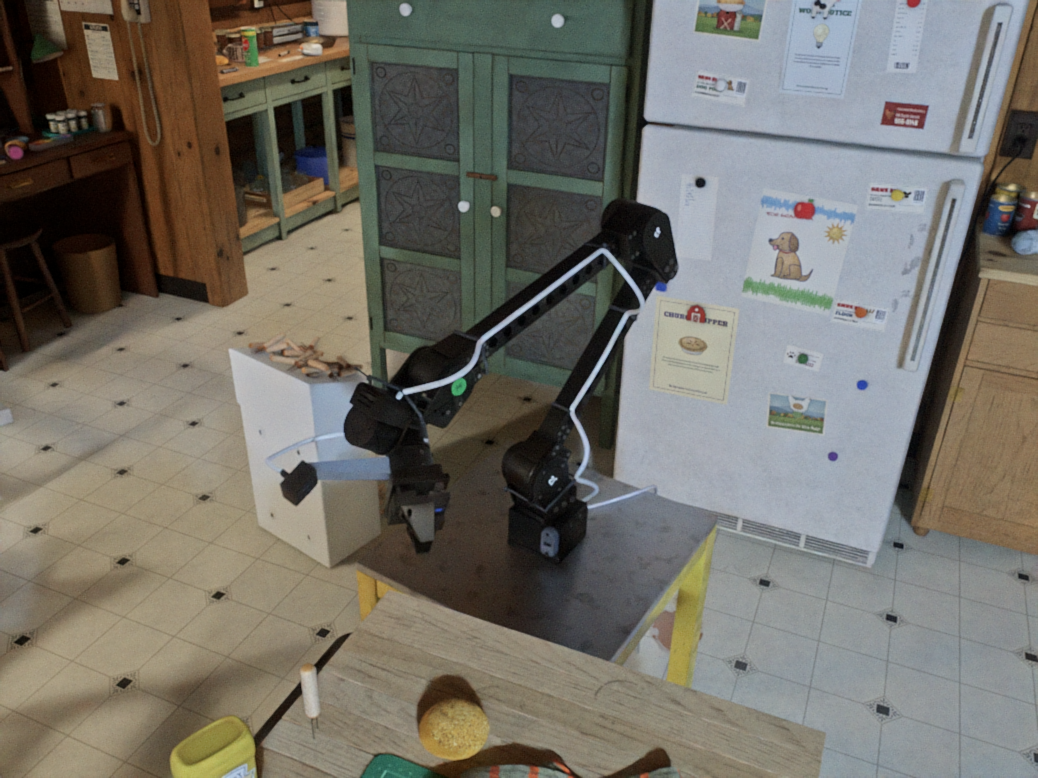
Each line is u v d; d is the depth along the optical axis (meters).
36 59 3.646
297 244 4.798
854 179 2.012
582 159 2.639
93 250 4.052
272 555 2.549
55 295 3.749
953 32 1.813
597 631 1.262
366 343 3.760
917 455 2.943
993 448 2.468
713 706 1.030
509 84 2.627
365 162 2.931
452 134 2.773
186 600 2.381
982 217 2.622
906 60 1.868
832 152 2.006
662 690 1.049
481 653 1.095
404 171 2.900
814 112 1.984
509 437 3.130
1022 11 1.756
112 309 4.012
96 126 3.715
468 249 2.920
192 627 2.294
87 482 2.843
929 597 2.449
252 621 2.317
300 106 5.540
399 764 0.950
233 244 4.015
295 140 5.629
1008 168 2.567
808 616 2.374
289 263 4.551
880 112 1.931
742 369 2.327
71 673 2.152
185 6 3.471
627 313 1.334
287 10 5.381
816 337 2.209
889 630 2.334
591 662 1.085
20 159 3.357
